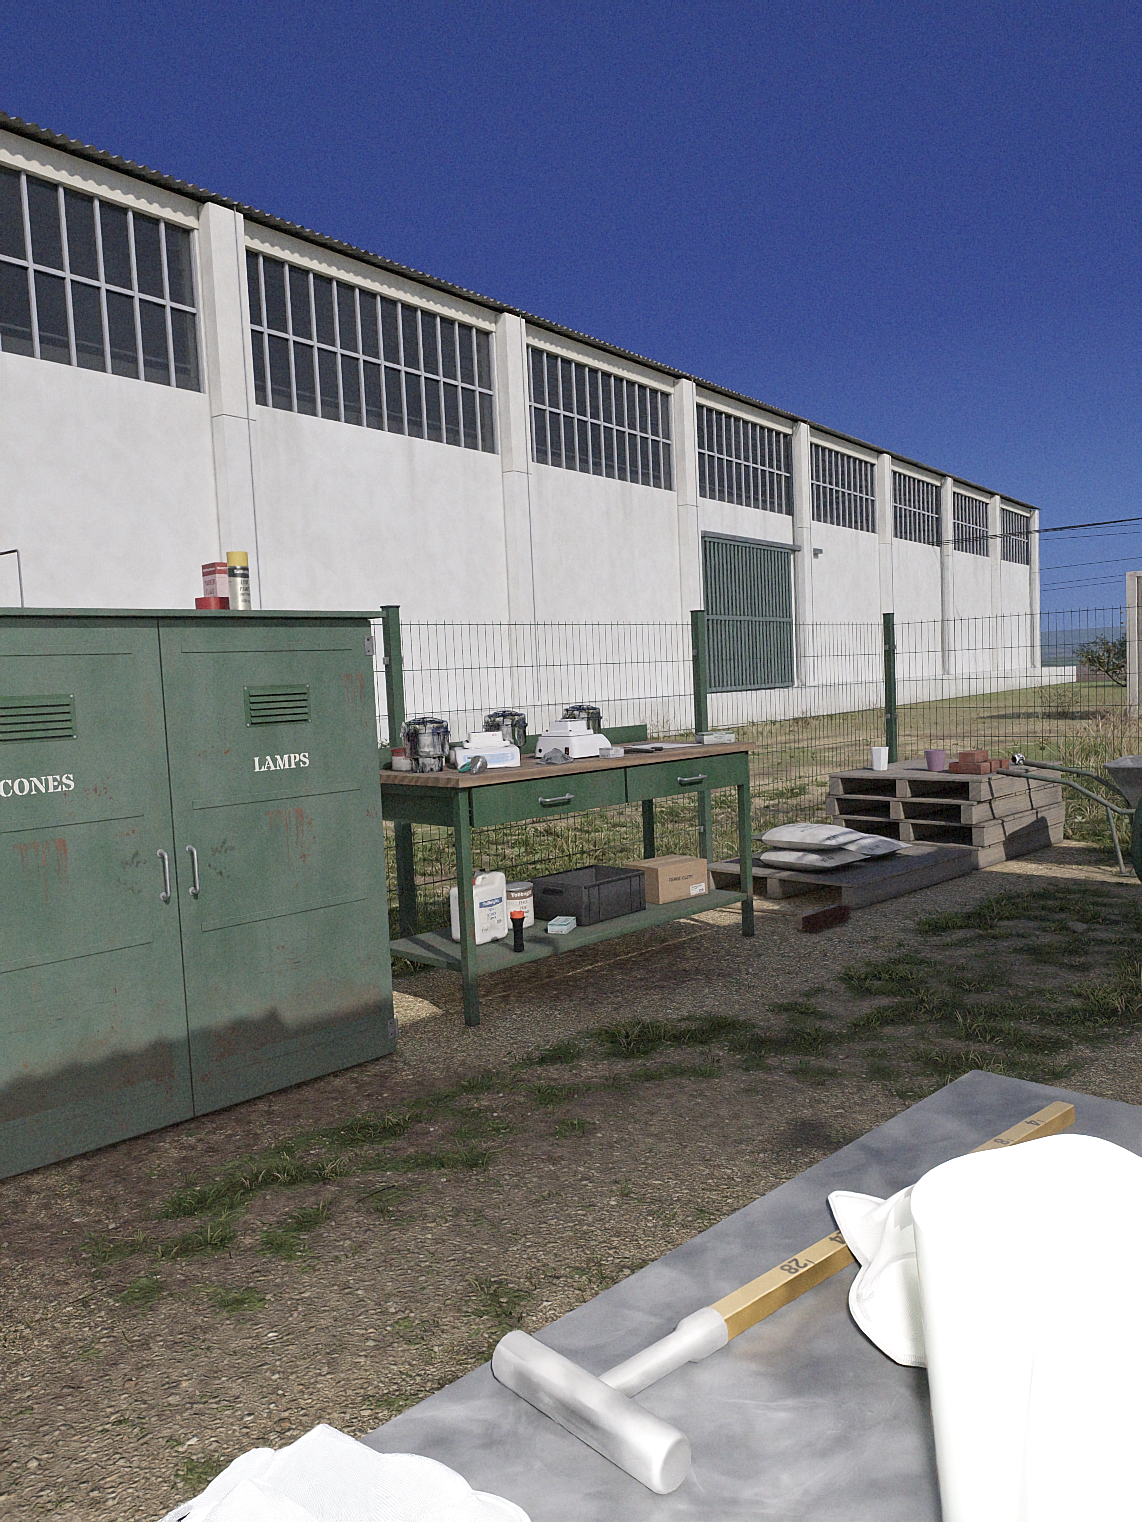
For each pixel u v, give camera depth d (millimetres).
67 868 2916
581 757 4527
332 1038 3489
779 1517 402
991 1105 764
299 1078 3414
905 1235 509
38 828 2863
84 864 2947
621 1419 428
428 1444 450
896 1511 403
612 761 4357
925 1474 420
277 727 3335
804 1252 554
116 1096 3017
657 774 4567
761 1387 476
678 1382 482
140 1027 3062
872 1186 654
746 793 5020
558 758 4246
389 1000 3642
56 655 2885
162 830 3094
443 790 3925
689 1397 471
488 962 4016
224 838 3224
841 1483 418
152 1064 3088
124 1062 3033
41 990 2877
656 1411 463
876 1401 463
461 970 4007
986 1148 667
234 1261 2380
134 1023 3050
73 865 2927
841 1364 489
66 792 2910
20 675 2825
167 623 3090
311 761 3419
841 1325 518
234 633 3231
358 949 3554
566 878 4863
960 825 6494
